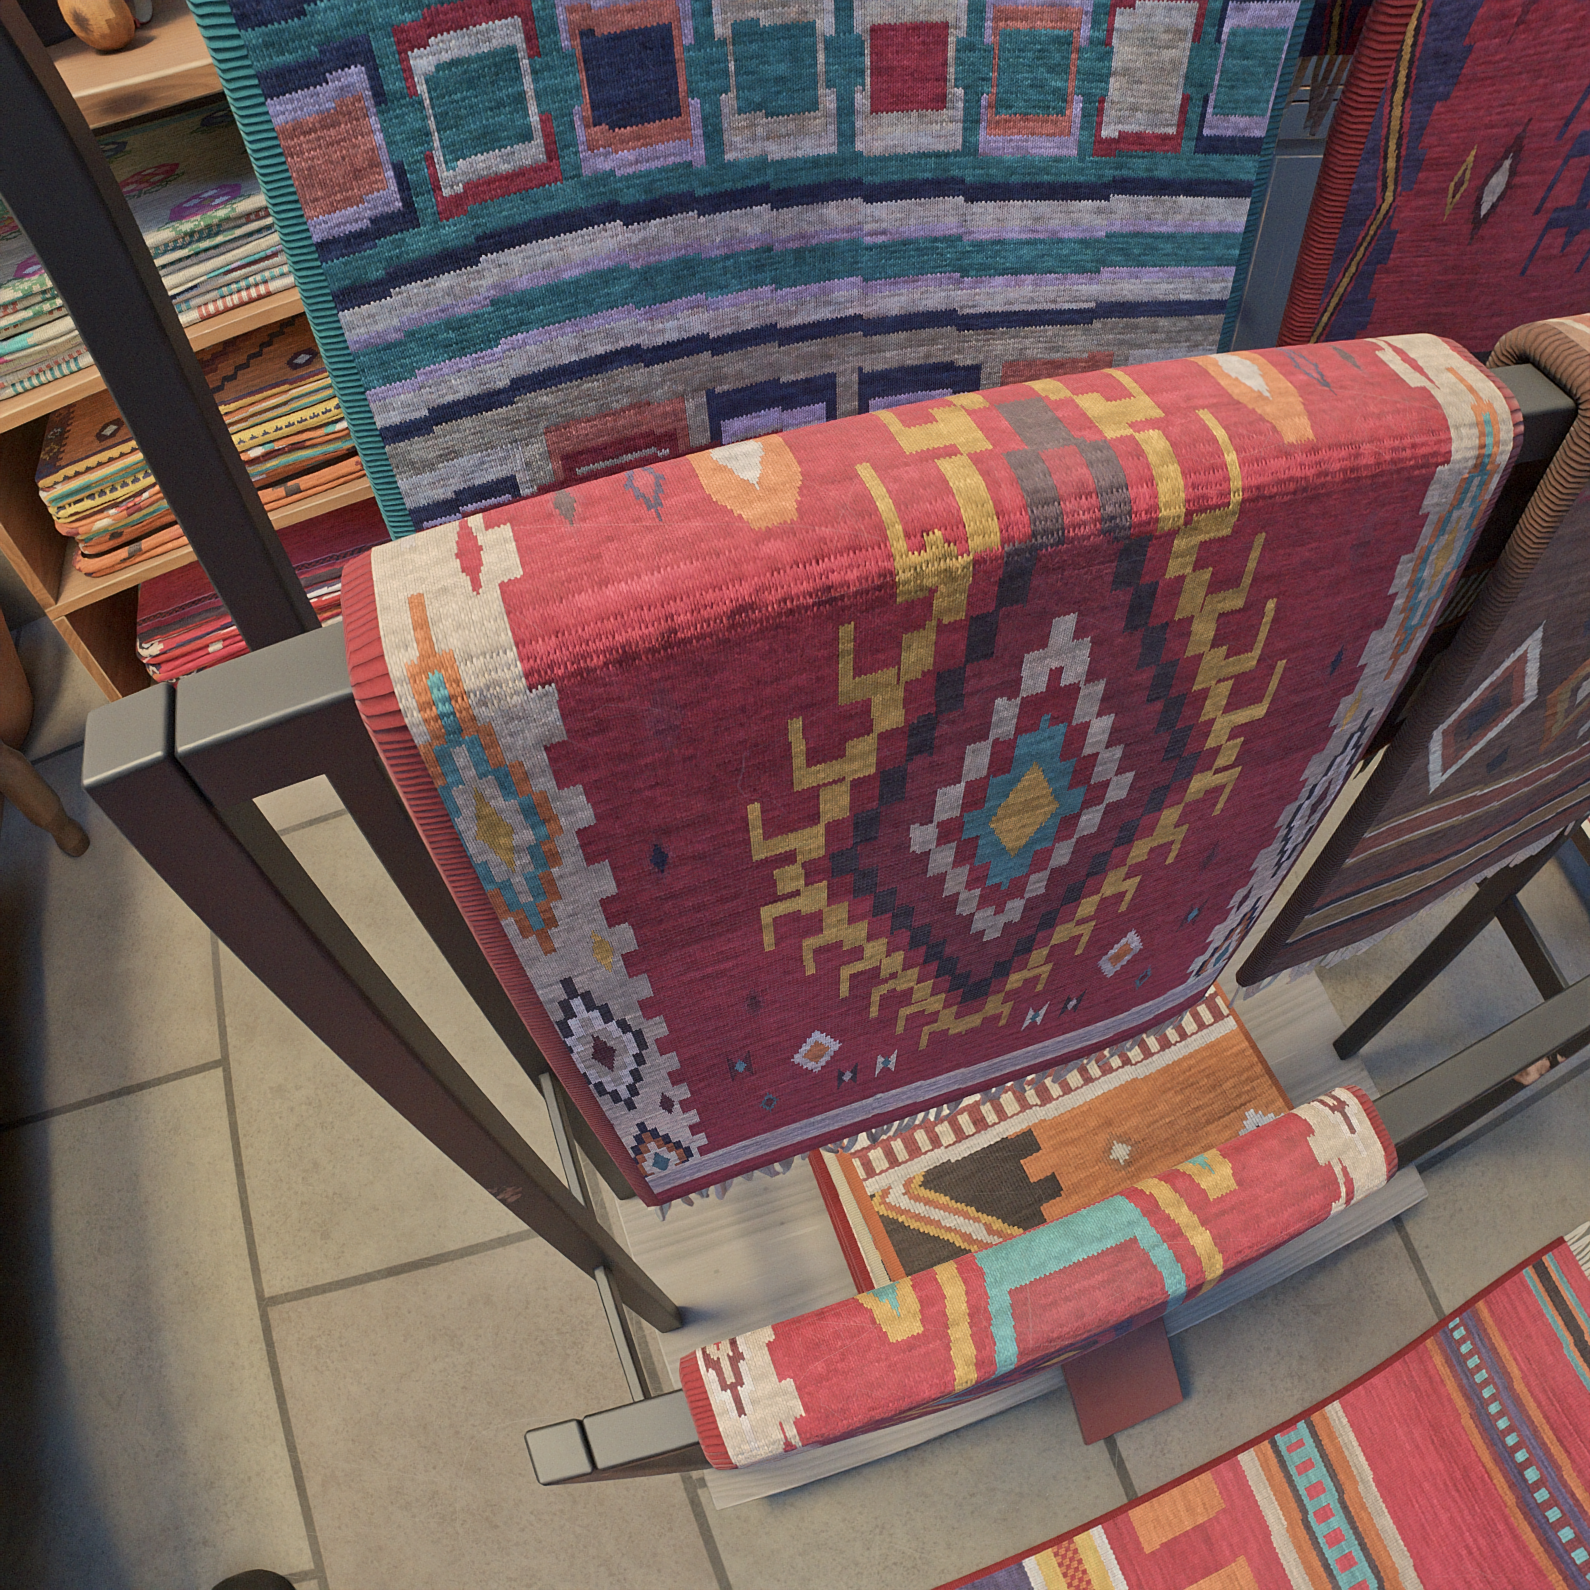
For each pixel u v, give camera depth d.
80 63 0.755
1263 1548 0.874
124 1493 0.940
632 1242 0.964
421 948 1.281
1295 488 0.218
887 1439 0.860
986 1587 0.883
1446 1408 0.924
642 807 0.238
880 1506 0.938
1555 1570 0.838
